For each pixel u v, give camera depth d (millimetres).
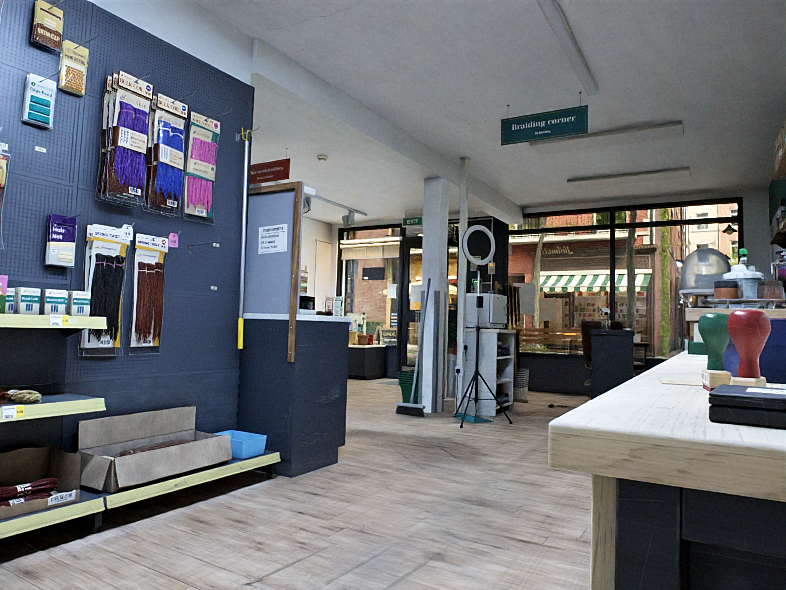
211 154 2771
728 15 2758
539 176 5857
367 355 7960
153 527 2080
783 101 3748
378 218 8449
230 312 2927
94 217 2284
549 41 3094
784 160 2910
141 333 2433
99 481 2022
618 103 3906
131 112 2303
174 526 2100
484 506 2462
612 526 304
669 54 3182
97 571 1694
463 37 3085
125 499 2044
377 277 8442
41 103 2059
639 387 453
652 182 5933
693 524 257
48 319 1858
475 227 4721
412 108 4129
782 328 519
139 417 2403
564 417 286
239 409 3033
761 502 244
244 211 2887
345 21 2956
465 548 1982
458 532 2139
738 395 275
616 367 5140
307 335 2941
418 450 3550
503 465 3219
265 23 2995
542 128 3863
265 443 2918
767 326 360
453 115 4241
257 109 4231
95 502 1946
